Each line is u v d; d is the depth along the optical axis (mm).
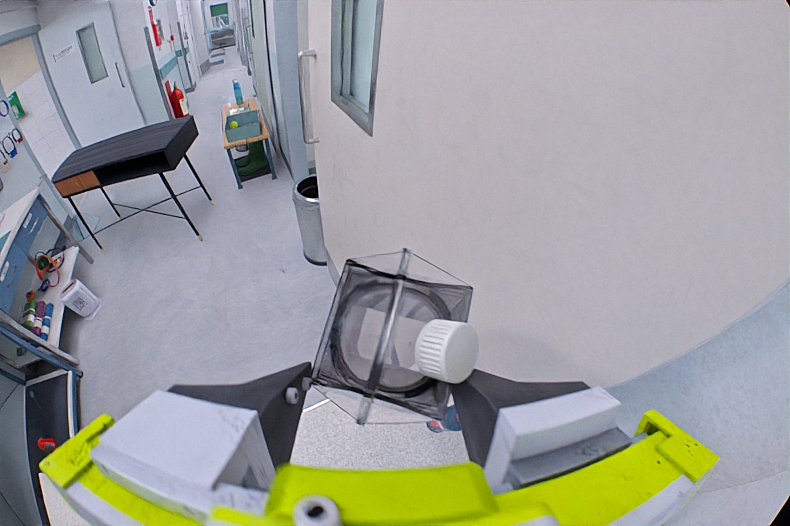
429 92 308
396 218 524
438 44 257
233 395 68
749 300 69
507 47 188
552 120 185
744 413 71
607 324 191
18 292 768
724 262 87
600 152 158
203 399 63
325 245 1369
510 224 273
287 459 74
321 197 1085
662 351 140
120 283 1334
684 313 120
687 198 106
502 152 248
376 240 666
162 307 1294
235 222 1791
